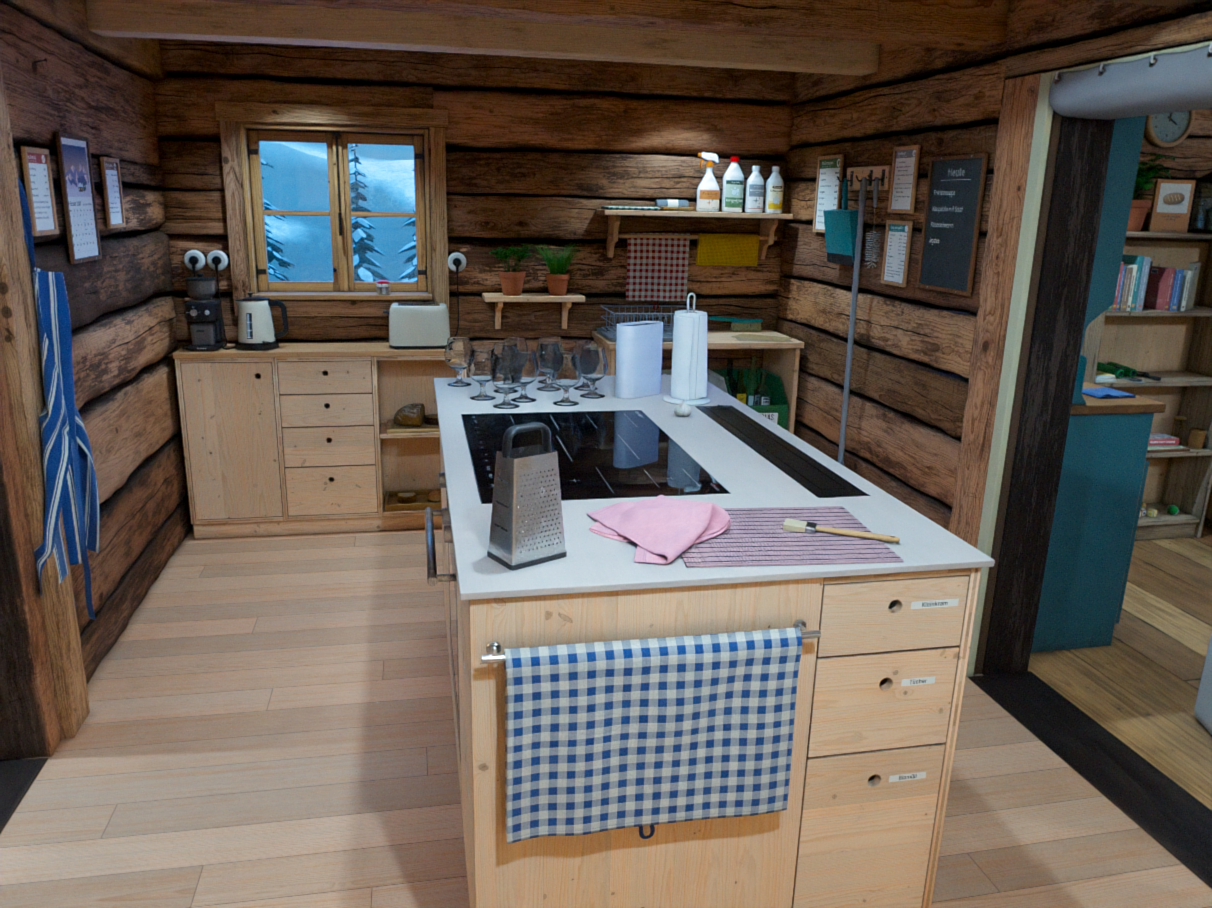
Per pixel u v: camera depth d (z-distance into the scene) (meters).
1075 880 2.116
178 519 3.993
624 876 1.628
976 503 2.978
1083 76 2.403
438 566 3.862
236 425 3.974
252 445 4.011
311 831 2.226
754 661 1.504
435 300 4.225
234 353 3.885
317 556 3.936
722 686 1.502
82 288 2.913
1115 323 4.296
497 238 4.311
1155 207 3.993
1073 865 2.165
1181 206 3.980
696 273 4.466
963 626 1.633
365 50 3.908
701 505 1.676
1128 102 2.285
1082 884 2.103
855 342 3.892
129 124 3.456
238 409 3.958
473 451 2.199
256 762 2.492
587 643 1.454
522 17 2.565
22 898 1.980
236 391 3.937
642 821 1.543
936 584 1.596
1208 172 4.208
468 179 4.135
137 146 3.539
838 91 3.897
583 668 1.441
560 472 2.045
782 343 4.195
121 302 3.317
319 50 3.872
